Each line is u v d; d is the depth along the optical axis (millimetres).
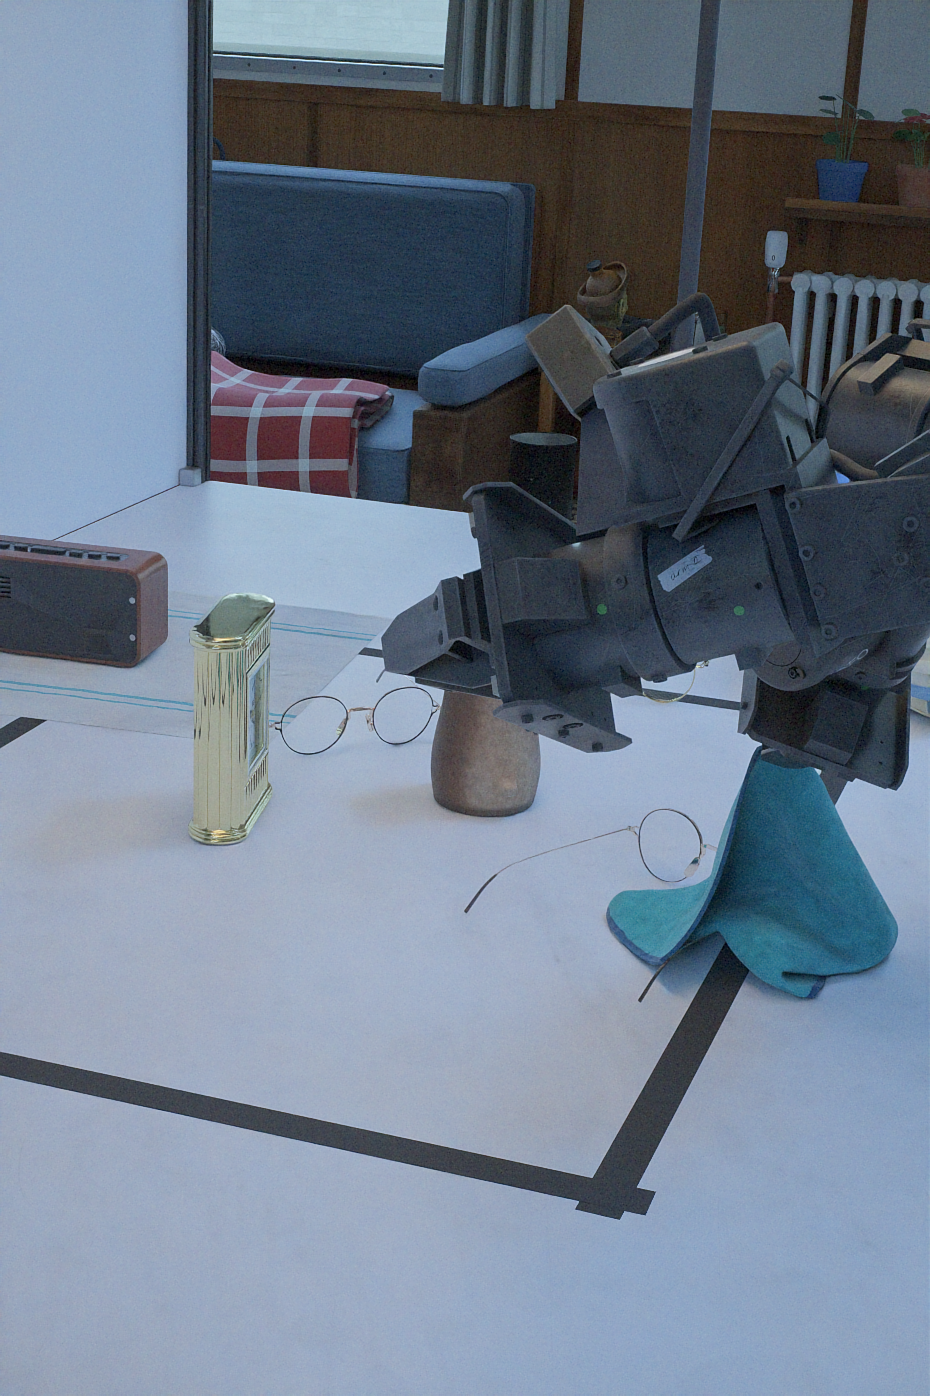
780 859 1192
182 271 2154
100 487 2052
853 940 1169
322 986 1116
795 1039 1084
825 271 4543
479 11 4523
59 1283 851
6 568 1610
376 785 1404
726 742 1520
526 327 4494
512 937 1186
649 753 1490
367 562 1954
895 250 4487
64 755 1430
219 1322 831
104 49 1933
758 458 746
